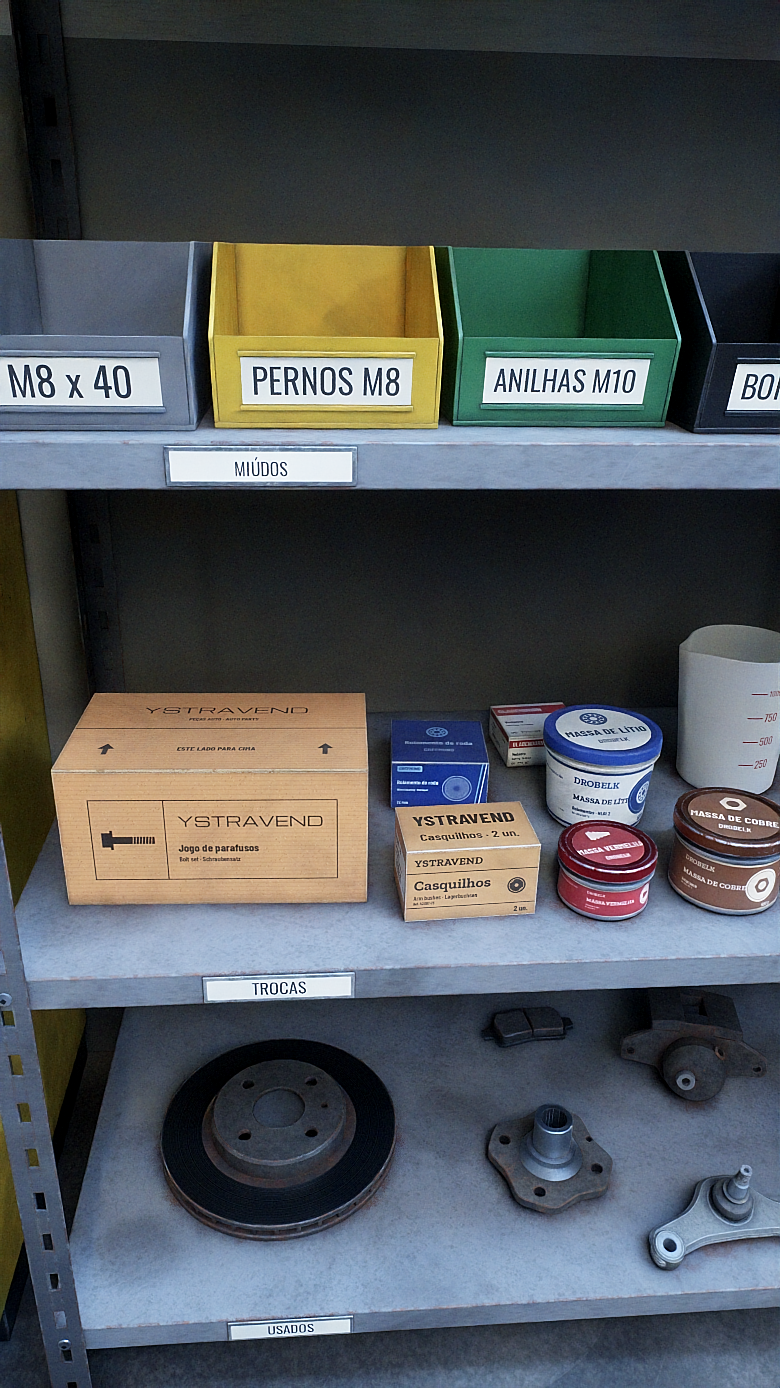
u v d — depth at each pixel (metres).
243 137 0.954
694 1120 1.145
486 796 0.986
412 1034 1.263
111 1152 1.091
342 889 0.841
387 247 0.814
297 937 0.803
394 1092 1.175
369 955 0.784
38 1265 0.871
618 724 0.964
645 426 0.675
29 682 1.109
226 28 0.918
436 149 0.970
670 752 1.113
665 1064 1.159
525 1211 1.032
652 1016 1.184
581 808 0.941
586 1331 1.040
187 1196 1.017
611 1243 1.001
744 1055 1.162
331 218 0.988
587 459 0.623
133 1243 0.992
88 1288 0.949
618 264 0.762
